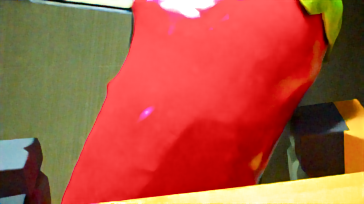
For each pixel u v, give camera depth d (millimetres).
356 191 91
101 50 374
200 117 117
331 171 133
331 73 1721
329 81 1721
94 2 369
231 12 118
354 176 96
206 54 117
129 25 381
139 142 118
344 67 1743
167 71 117
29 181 134
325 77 1712
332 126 132
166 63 118
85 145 122
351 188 92
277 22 119
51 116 364
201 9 119
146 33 120
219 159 119
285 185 96
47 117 363
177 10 119
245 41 118
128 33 381
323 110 139
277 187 95
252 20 118
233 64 117
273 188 95
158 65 118
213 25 118
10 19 344
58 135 367
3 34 343
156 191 119
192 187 120
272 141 125
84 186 121
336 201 89
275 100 122
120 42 379
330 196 91
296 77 123
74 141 373
